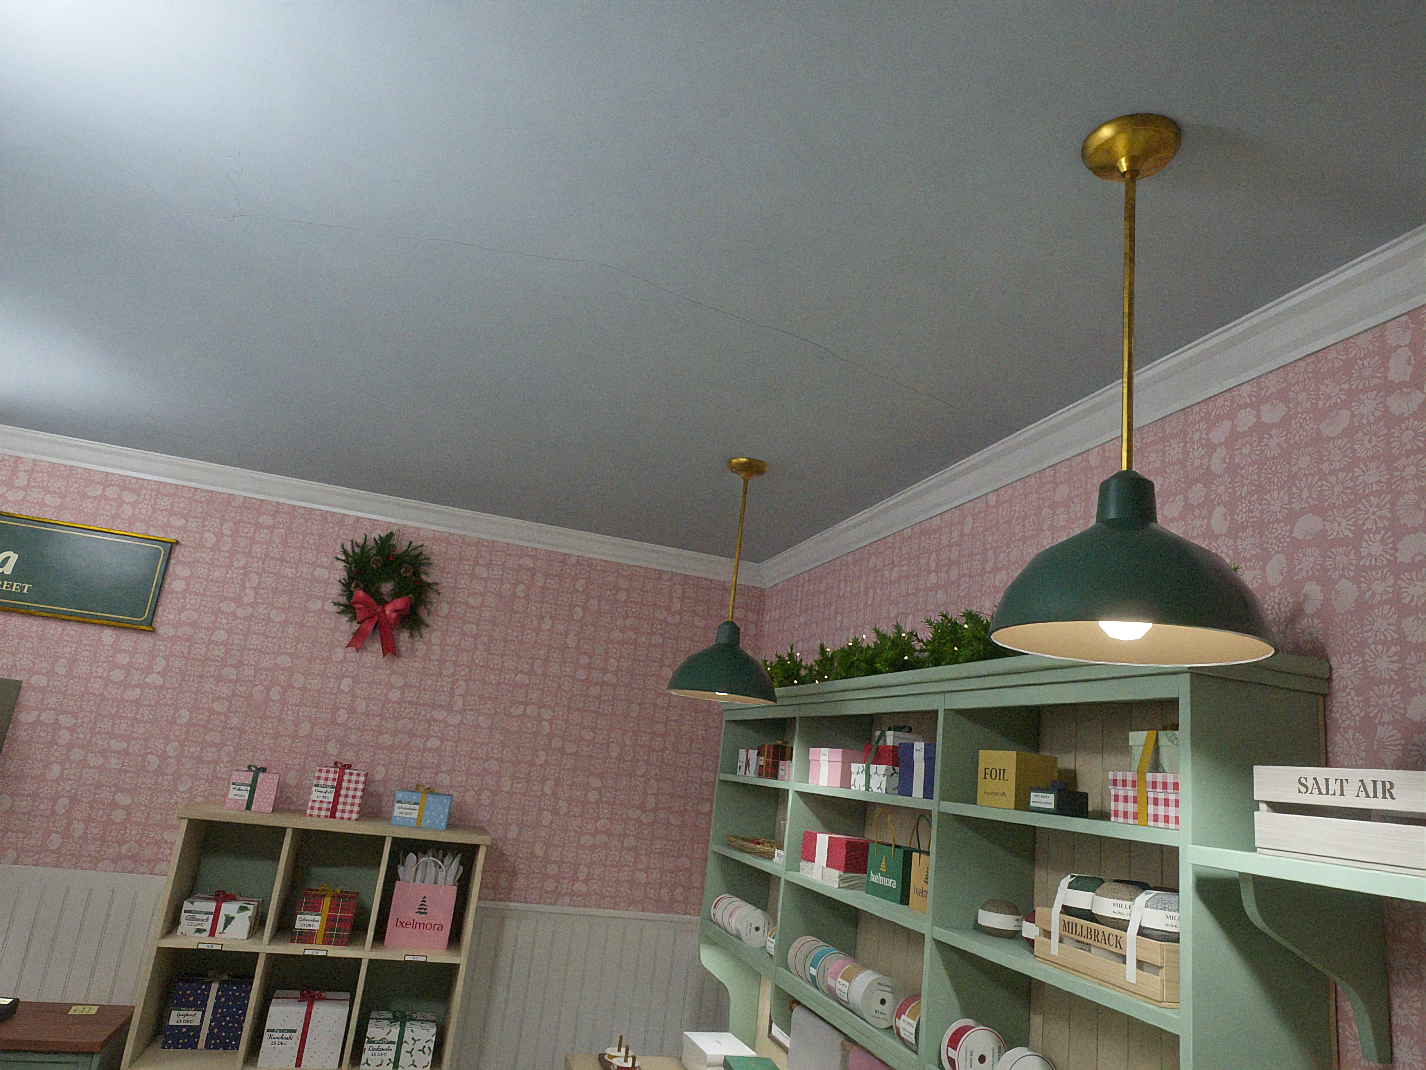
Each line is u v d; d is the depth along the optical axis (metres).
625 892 3.532
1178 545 0.983
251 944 2.848
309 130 1.392
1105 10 1.021
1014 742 1.977
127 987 3.008
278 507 3.431
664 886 3.579
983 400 2.049
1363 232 1.339
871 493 2.787
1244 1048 1.232
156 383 2.571
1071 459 2.090
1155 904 1.360
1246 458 1.616
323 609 3.409
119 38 1.246
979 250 1.494
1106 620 0.936
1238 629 0.926
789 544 3.509
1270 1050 1.243
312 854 3.231
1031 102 1.167
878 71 1.146
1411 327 1.367
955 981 1.833
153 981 2.803
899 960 2.375
